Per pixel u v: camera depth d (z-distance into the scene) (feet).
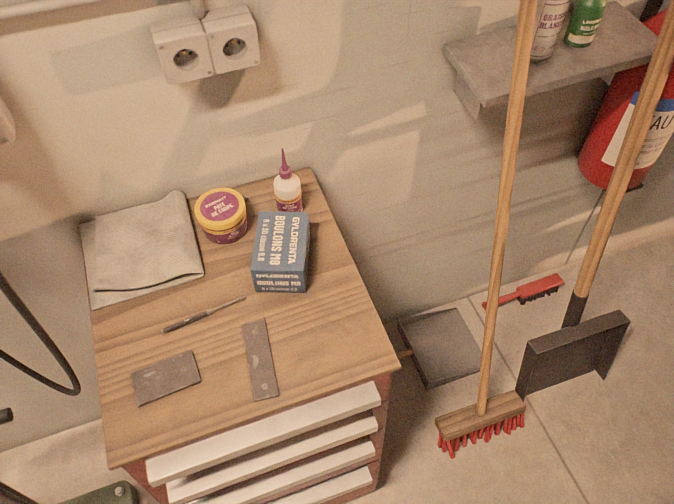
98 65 2.960
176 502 3.230
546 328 6.251
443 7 3.404
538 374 5.593
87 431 5.687
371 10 3.253
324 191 4.288
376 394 3.123
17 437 5.482
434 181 4.653
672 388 5.842
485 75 3.413
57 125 3.140
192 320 3.282
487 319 4.480
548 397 5.802
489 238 5.656
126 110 3.209
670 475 5.361
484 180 4.879
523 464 5.429
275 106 3.533
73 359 4.834
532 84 3.356
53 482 5.418
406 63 3.627
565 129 4.720
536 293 6.315
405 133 4.109
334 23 3.235
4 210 3.450
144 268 3.478
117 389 3.075
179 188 3.778
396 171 4.395
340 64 3.460
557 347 5.354
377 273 5.444
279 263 3.250
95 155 3.366
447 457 5.475
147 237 3.626
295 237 3.356
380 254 5.209
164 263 3.464
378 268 5.381
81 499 5.122
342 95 3.647
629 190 4.709
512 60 3.489
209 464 2.968
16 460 5.544
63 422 5.562
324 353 3.173
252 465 3.313
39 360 4.686
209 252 3.589
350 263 3.522
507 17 3.626
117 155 3.417
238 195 3.575
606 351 5.640
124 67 3.014
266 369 3.106
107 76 3.021
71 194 3.523
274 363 3.144
